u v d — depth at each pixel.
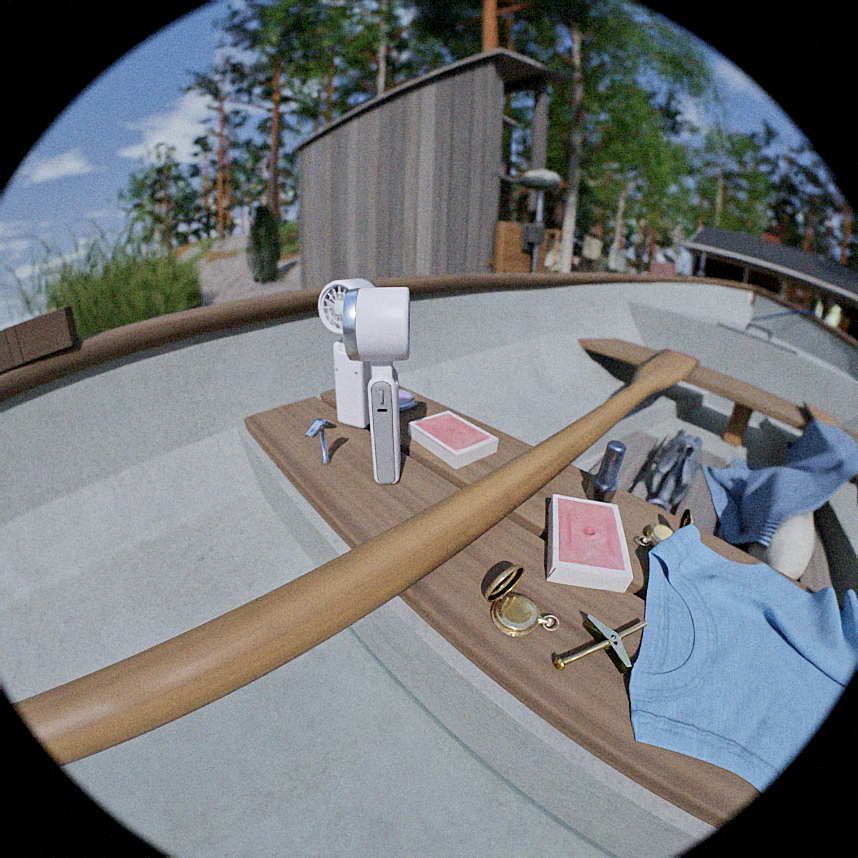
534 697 0.170
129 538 0.367
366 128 1.610
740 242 7.583
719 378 0.810
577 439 0.373
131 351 0.361
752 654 0.159
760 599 0.184
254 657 0.155
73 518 0.320
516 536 0.291
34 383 0.267
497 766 0.225
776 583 0.210
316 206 2.255
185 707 0.127
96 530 0.339
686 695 0.149
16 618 0.219
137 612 0.289
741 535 0.479
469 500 0.270
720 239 7.868
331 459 0.389
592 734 0.143
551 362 0.975
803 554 0.315
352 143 1.741
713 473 0.656
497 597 0.227
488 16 2.727
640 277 1.188
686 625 0.197
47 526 0.292
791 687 0.125
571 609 0.224
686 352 1.065
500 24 4.281
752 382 0.900
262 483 0.464
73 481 0.327
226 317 0.446
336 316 0.393
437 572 0.257
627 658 0.174
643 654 0.182
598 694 0.165
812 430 0.524
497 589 0.228
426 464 0.403
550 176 1.237
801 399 0.766
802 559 0.314
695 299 1.350
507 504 0.286
